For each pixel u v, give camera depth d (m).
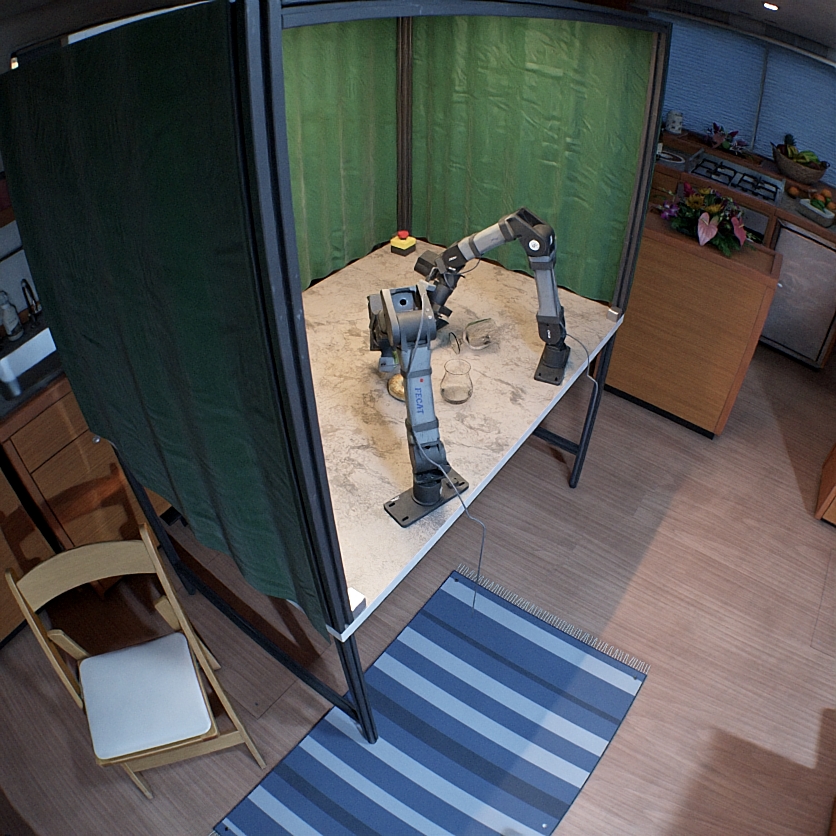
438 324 1.649
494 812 1.433
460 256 1.539
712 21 2.699
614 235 1.759
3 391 1.604
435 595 2.033
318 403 1.503
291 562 0.913
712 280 2.198
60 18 1.245
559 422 2.730
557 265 1.939
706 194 2.194
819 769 1.384
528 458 2.554
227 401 0.726
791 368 3.142
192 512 1.076
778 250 2.875
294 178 1.668
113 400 1.071
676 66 3.435
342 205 1.904
